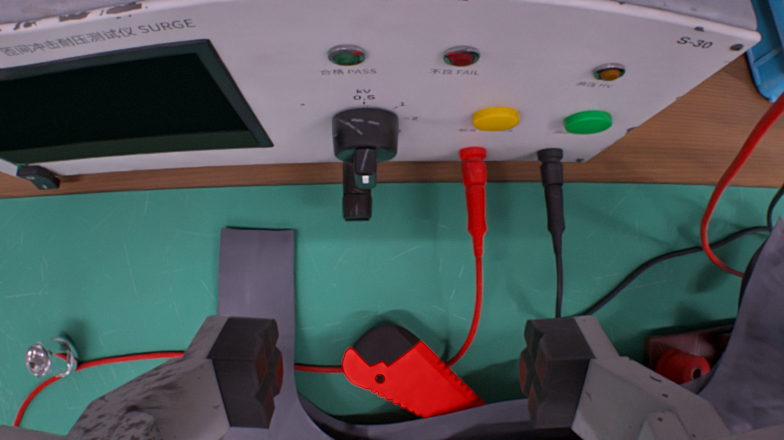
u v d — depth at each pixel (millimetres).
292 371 239
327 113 192
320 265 267
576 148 246
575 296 274
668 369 248
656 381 74
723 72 309
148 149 215
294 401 232
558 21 125
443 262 272
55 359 221
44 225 258
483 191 242
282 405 234
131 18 110
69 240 258
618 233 282
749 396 193
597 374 81
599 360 82
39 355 216
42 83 134
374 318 265
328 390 258
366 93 174
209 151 232
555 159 246
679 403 68
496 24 128
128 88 149
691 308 278
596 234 280
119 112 168
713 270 283
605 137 227
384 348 245
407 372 244
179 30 121
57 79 133
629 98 177
